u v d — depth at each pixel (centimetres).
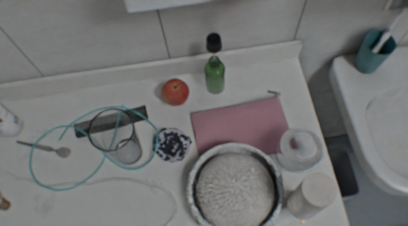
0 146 81.7
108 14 66.5
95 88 87.2
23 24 65.6
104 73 82.4
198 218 67.7
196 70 86.8
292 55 86.7
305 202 54.2
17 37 68.6
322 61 93.9
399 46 92.1
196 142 79.3
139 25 70.5
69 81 83.5
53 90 86.1
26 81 82.1
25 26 66.1
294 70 86.5
